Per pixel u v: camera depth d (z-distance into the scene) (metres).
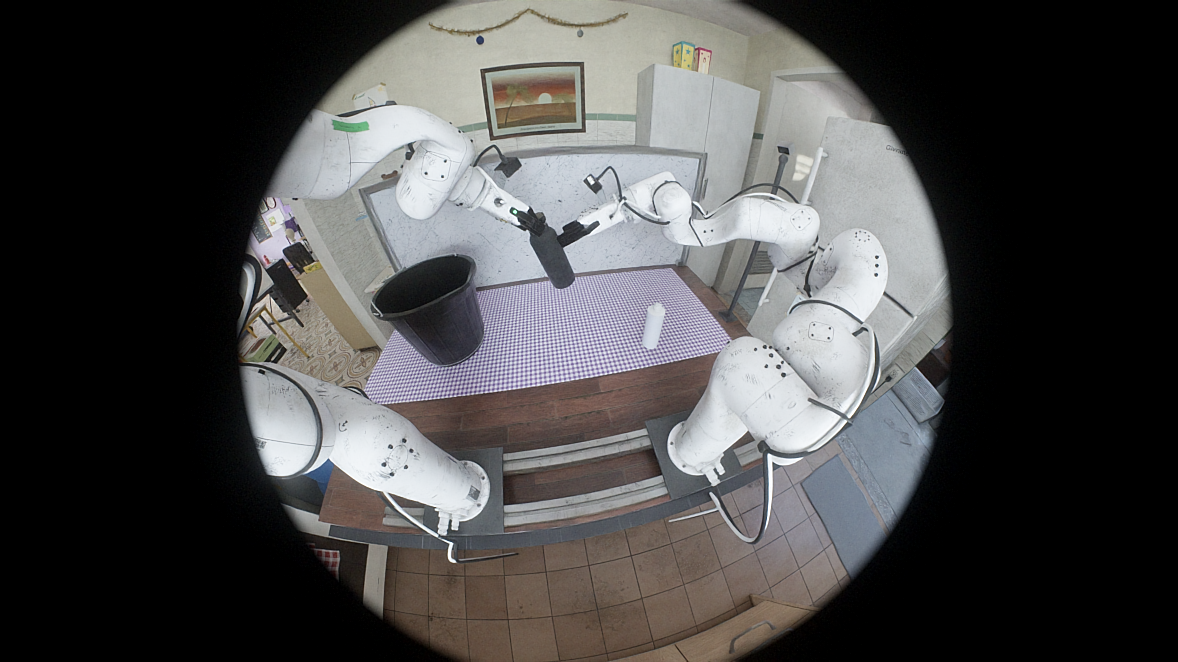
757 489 0.995
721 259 2.185
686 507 0.412
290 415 0.106
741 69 1.155
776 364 0.240
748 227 0.377
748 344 0.270
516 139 1.371
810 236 0.328
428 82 0.949
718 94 1.105
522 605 0.660
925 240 0.320
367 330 1.561
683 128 1.261
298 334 1.925
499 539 0.366
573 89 1.204
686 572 0.756
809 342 0.240
